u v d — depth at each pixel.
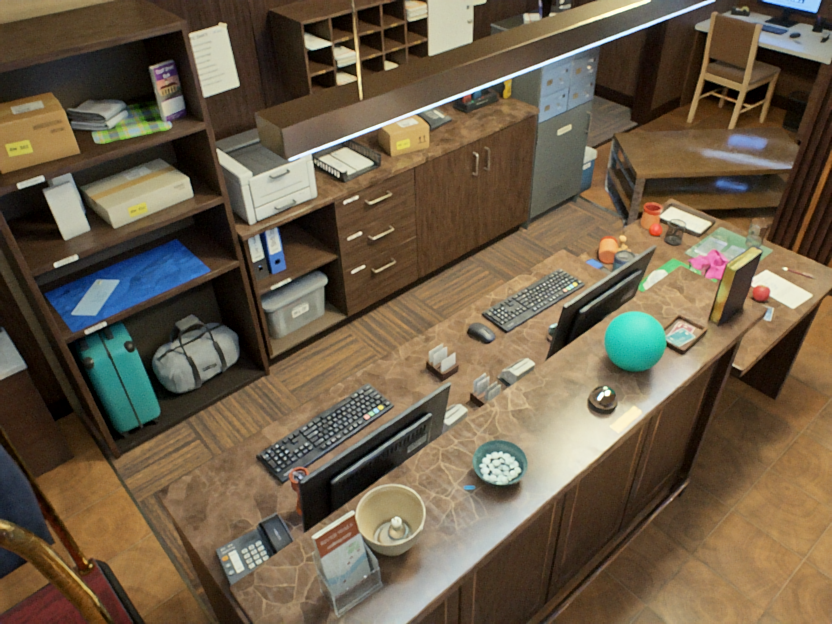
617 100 6.262
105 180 2.851
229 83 3.147
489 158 3.907
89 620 1.218
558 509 2.062
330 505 1.808
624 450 2.227
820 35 5.464
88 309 2.866
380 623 1.489
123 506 3.006
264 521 1.874
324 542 1.431
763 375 3.426
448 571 1.580
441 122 3.875
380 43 3.304
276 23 3.106
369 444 1.745
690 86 6.121
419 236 3.879
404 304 4.067
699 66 6.057
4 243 2.527
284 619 1.498
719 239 3.141
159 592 2.697
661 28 5.396
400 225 3.727
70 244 2.645
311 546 1.634
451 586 1.555
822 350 3.718
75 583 1.163
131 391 3.108
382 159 3.581
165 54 2.692
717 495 3.012
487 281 4.231
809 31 5.542
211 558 1.830
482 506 1.714
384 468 1.849
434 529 1.665
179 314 3.580
